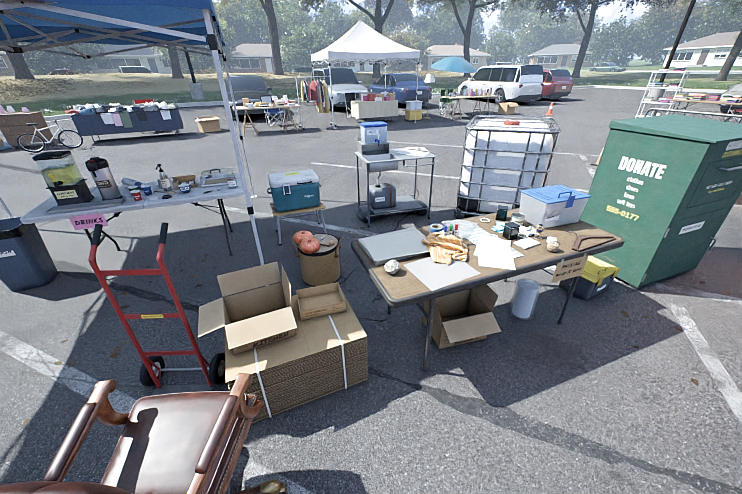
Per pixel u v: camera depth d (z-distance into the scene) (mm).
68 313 2758
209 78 24924
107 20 1595
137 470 1160
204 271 3295
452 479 1604
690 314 2625
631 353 2281
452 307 2591
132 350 2380
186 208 4811
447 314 2615
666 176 2522
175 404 1347
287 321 1764
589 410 1912
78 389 2098
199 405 1341
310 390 1944
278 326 1738
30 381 2161
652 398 1976
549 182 5598
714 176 2473
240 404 1230
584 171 6129
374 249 2099
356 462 1679
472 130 3740
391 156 4057
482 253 2093
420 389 2050
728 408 1917
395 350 2334
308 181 3542
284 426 1853
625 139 2742
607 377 2110
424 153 4027
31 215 2777
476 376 2129
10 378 2186
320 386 1967
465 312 2662
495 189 3973
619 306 2721
